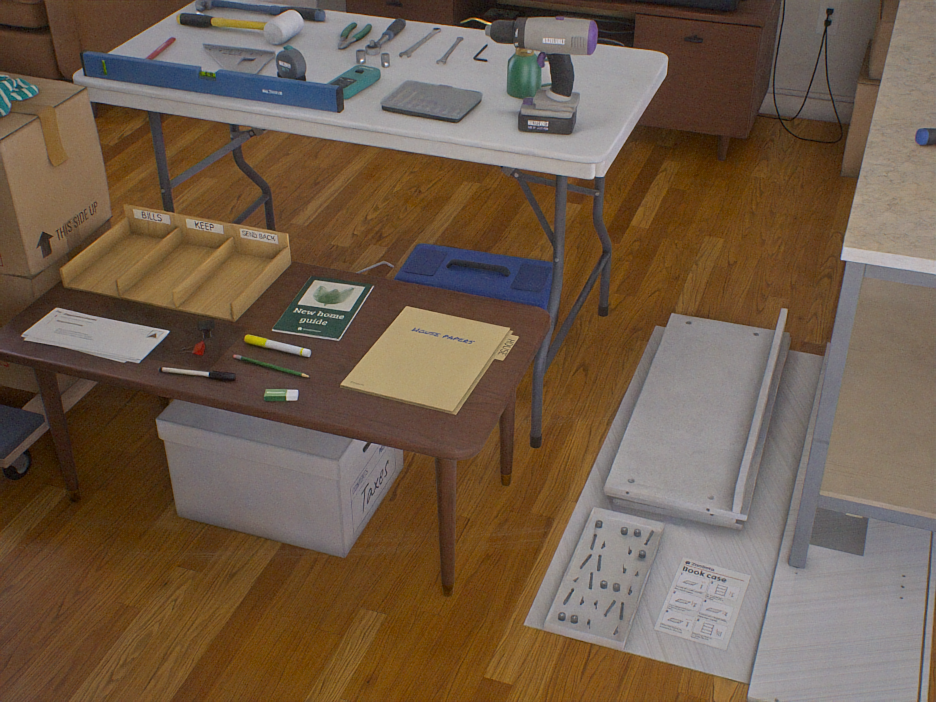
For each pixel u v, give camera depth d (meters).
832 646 2.347
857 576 2.500
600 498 2.718
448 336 2.461
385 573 2.530
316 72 2.796
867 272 2.123
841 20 4.202
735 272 3.527
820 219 3.788
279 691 2.280
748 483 2.662
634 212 3.828
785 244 3.661
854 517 2.645
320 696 2.270
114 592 2.488
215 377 2.346
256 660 2.341
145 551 2.585
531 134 2.524
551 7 4.445
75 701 2.263
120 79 2.742
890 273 2.111
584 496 2.723
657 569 2.537
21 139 2.529
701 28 3.853
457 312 2.547
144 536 2.622
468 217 3.801
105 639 2.386
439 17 4.125
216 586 2.501
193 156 4.150
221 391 2.318
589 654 2.353
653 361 3.042
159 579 2.517
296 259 3.587
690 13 3.837
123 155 4.154
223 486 2.570
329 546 2.560
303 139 4.265
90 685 2.294
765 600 2.466
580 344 3.224
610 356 3.178
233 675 2.311
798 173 4.048
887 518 2.382
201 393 2.313
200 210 3.834
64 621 2.424
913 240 2.117
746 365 3.028
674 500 2.617
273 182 3.994
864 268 2.122
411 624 2.415
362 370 2.363
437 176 4.033
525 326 2.503
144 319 2.523
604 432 2.917
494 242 3.672
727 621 2.418
